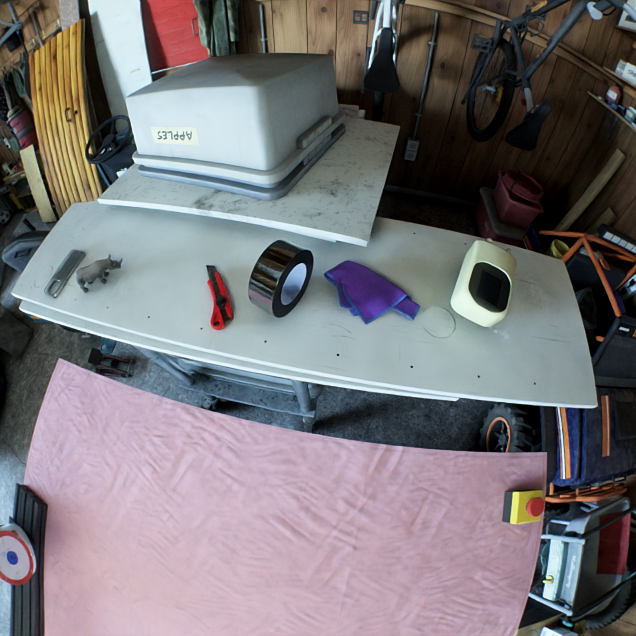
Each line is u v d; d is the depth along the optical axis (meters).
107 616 0.271
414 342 0.489
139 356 1.558
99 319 0.510
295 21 1.210
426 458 0.508
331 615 0.348
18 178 1.982
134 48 1.231
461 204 2.262
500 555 0.387
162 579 0.363
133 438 0.515
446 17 1.009
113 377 1.482
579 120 1.235
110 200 0.643
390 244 0.605
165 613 0.317
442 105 1.567
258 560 0.408
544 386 0.438
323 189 0.620
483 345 0.484
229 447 0.520
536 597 0.579
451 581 0.372
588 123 1.210
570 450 0.769
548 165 1.667
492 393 0.438
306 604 0.362
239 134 0.498
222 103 0.450
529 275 0.571
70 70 1.125
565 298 0.540
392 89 0.879
